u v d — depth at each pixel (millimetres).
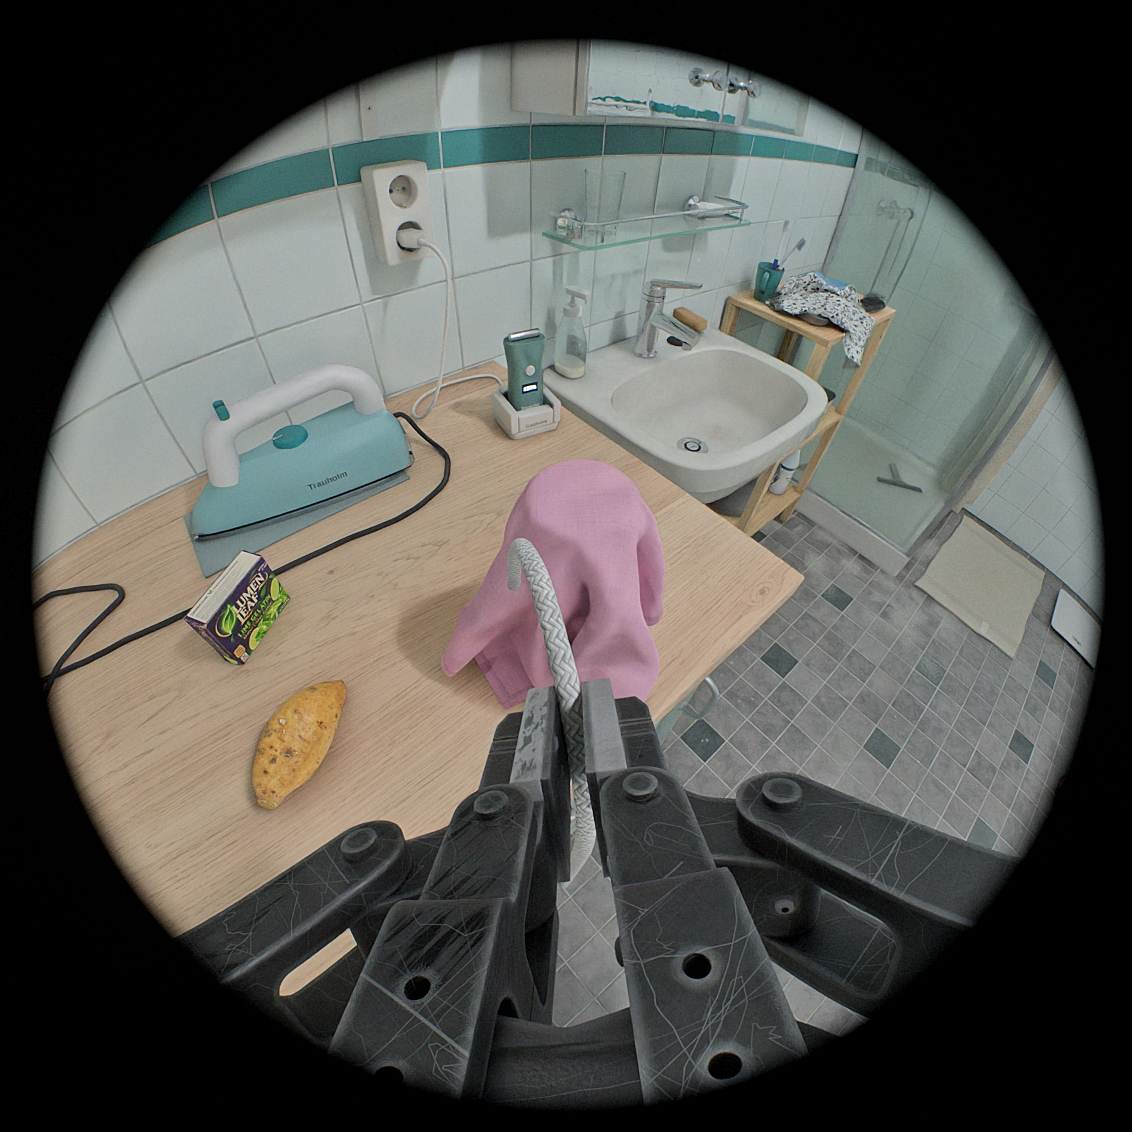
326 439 532
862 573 1741
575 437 682
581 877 1086
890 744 1317
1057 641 1570
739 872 56
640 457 774
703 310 1135
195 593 480
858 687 1435
